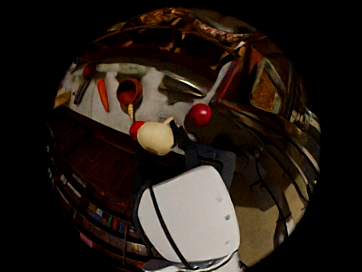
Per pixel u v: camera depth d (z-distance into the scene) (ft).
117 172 3.325
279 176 0.810
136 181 0.299
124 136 4.263
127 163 4.069
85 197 1.431
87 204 1.518
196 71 0.686
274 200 0.381
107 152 3.782
